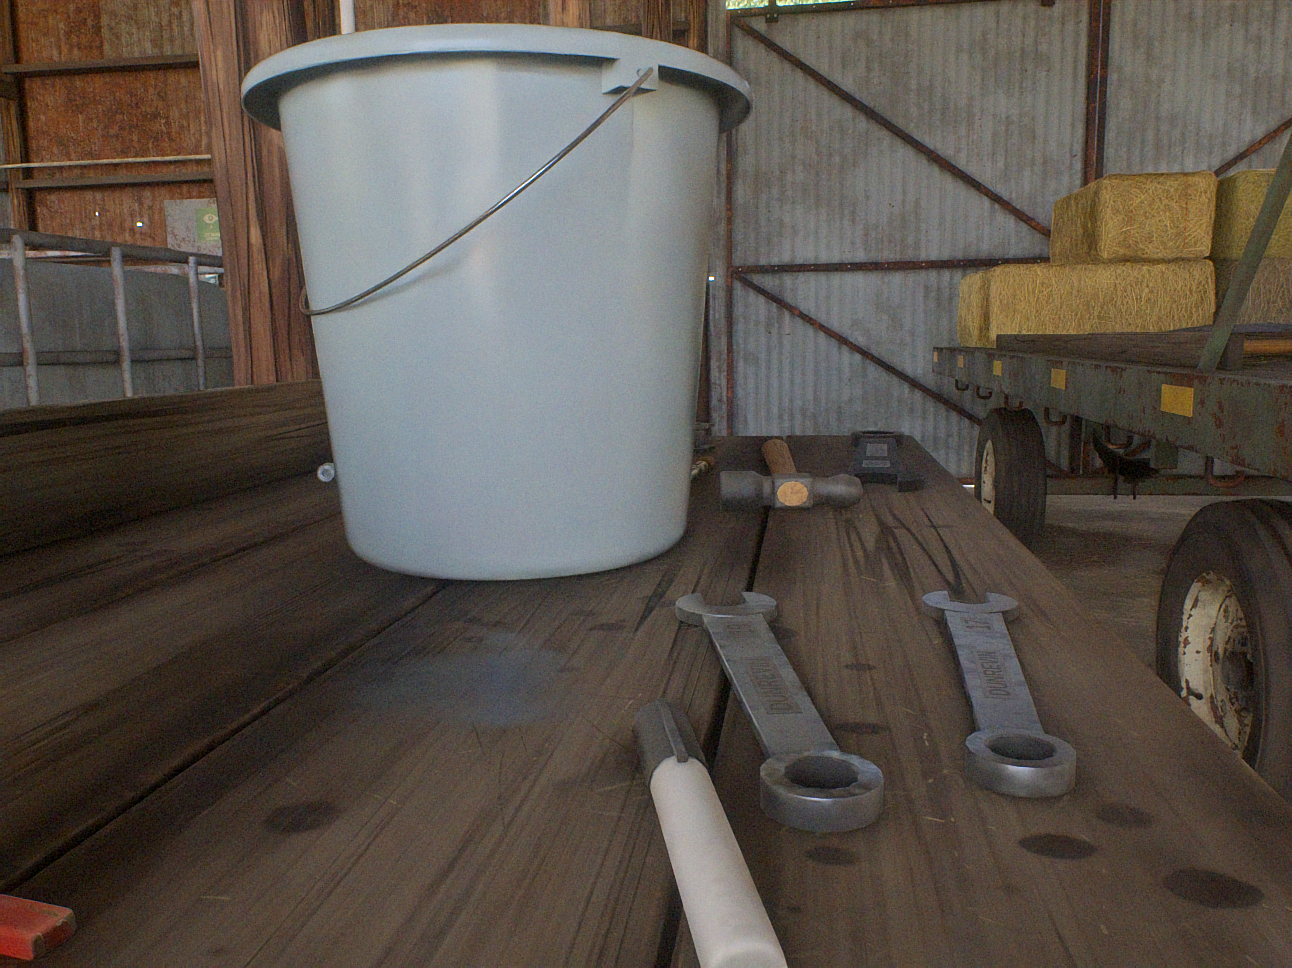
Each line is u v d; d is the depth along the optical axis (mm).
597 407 534
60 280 1556
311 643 448
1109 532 5059
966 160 6346
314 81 511
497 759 321
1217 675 2104
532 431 525
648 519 571
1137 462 4154
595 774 309
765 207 6569
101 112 7065
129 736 345
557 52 469
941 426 6605
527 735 340
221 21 1277
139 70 6952
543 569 545
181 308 1835
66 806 293
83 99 7081
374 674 405
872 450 1048
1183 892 238
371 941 225
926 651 420
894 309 6545
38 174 7205
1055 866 250
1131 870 248
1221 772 301
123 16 6939
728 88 590
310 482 961
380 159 500
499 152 491
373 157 502
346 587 549
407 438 532
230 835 274
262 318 1328
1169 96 6113
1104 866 250
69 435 700
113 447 745
